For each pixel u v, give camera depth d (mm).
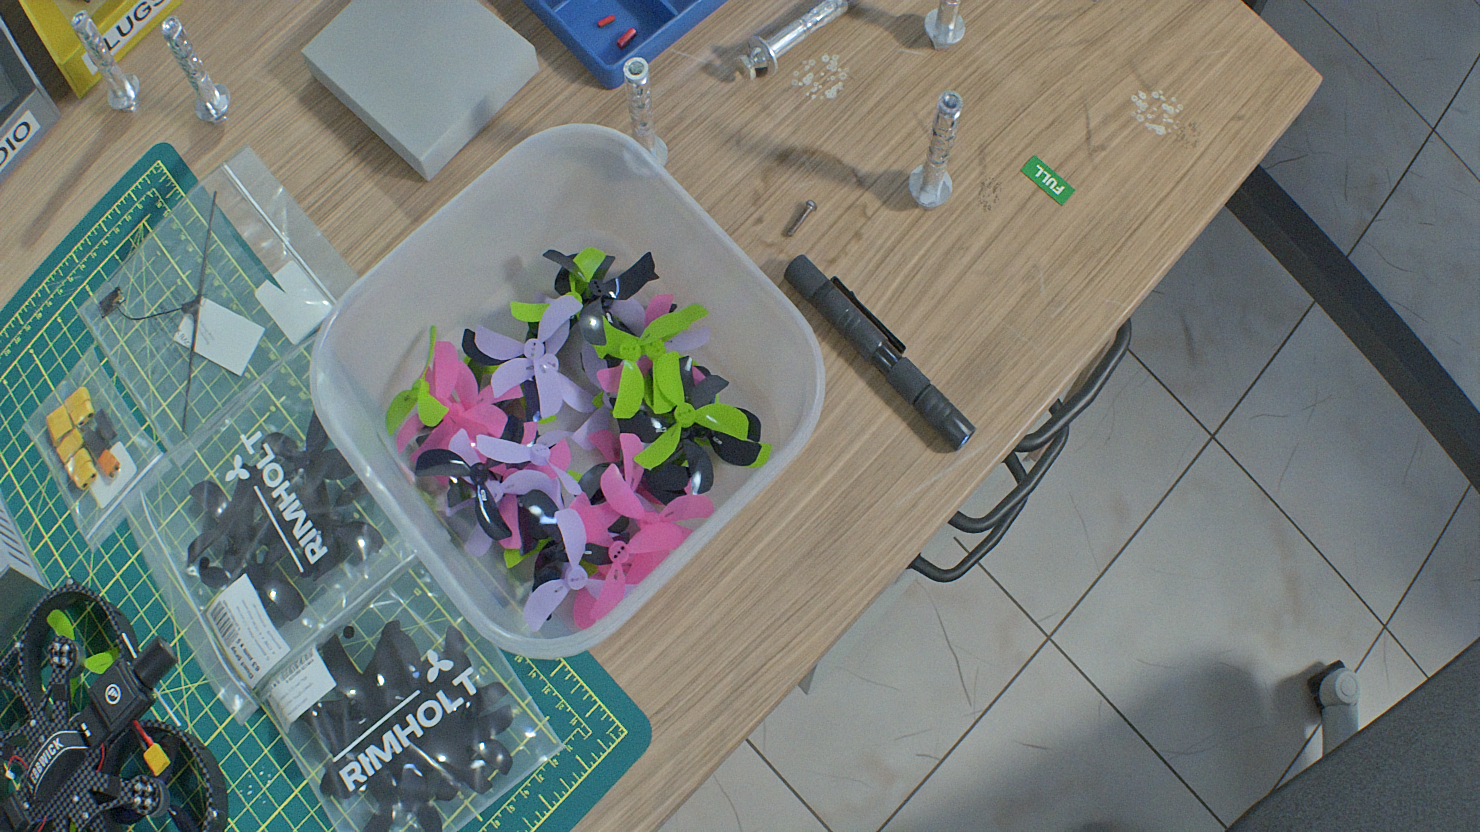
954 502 645
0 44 734
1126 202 698
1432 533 1406
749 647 622
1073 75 723
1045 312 677
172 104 717
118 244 685
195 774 594
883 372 655
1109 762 1329
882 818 1312
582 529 605
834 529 640
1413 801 865
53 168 705
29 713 577
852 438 654
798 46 726
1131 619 1377
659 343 636
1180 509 1415
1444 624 1371
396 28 701
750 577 632
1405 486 1424
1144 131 713
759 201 695
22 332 668
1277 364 1471
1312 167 1557
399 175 700
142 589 623
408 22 702
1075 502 1417
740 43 727
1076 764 1328
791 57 724
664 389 627
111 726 557
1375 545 1402
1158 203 698
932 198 679
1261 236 1311
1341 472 1429
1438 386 1226
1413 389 1239
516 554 624
